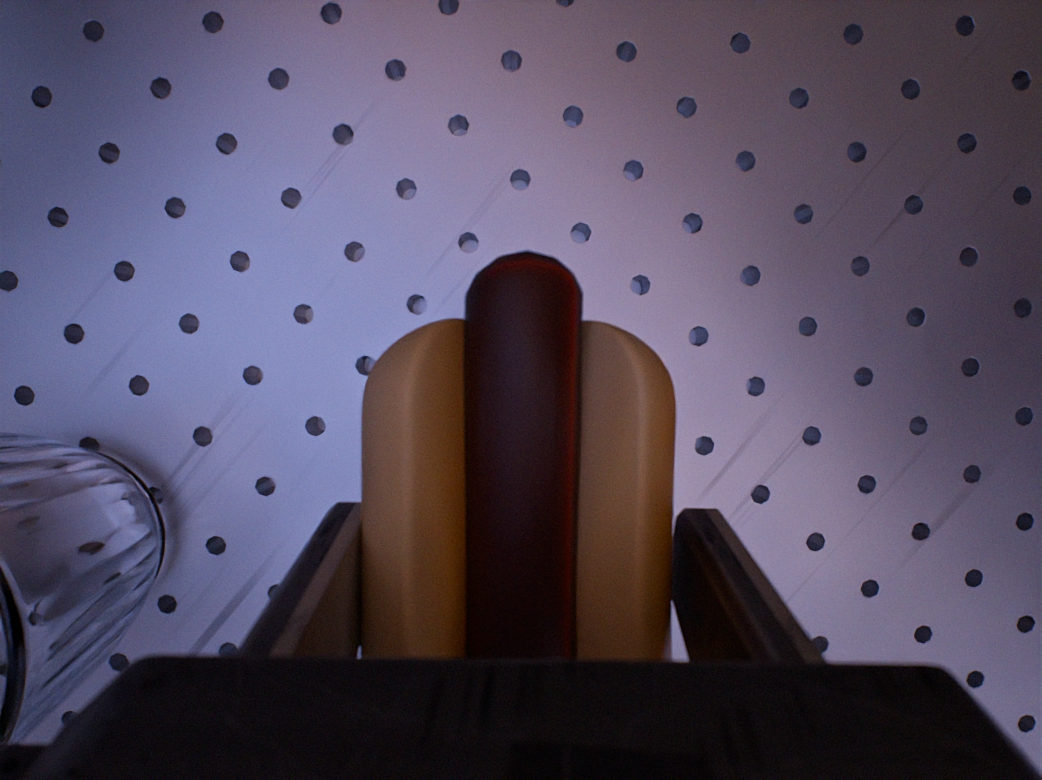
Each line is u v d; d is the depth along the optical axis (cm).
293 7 19.3
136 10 19.2
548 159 19.9
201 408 20.3
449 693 6.6
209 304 20.0
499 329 11.1
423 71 19.6
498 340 11.1
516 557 11.7
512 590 11.7
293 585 10.2
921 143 20.3
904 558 21.4
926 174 20.4
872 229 20.4
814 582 21.4
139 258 19.8
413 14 19.5
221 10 19.3
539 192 20.0
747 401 20.8
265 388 20.3
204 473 20.4
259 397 20.3
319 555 11.1
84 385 20.1
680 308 20.5
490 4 19.5
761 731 6.3
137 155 19.5
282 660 7.0
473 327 11.4
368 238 20.0
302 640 9.0
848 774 5.9
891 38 20.0
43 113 19.4
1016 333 20.9
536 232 20.1
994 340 20.9
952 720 6.5
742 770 5.9
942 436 21.1
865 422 21.0
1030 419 21.2
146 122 19.5
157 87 19.7
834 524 21.2
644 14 19.7
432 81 19.6
